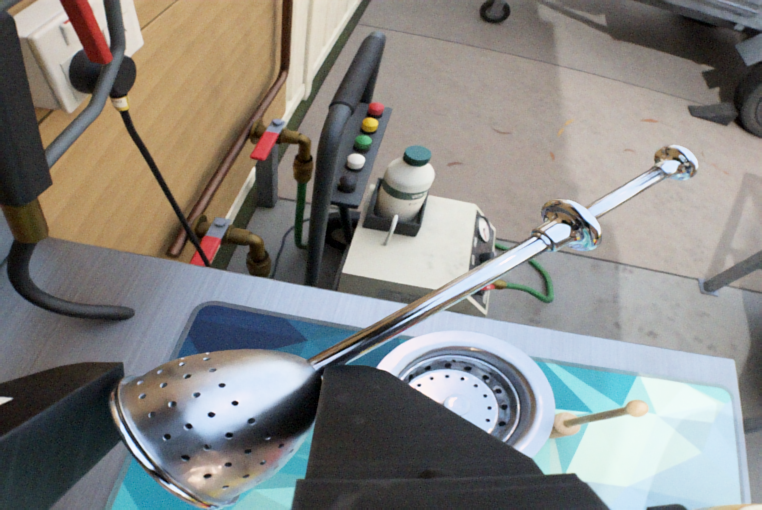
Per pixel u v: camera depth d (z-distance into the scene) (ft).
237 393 0.360
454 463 0.242
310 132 5.605
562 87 6.972
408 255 3.164
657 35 8.803
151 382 0.368
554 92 6.852
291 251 4.631
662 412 1.191
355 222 4.176
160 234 2.174
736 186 6.275
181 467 0.330
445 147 5.771
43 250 1.223
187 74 1.880
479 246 3.412
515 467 0.236
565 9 8.770
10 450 0.256
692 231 5.591
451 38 7.346
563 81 7.081
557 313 4.640
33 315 1.117
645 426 1.163
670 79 7.756
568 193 5.624
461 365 1.106
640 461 1.106
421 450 0.258
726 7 5.841
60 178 1.311
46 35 0.900
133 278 1.217
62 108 1.070
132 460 0.961
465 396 1.080
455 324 1.271
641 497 1.053
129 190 1.752
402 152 5.615
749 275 5.323
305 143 2.740
